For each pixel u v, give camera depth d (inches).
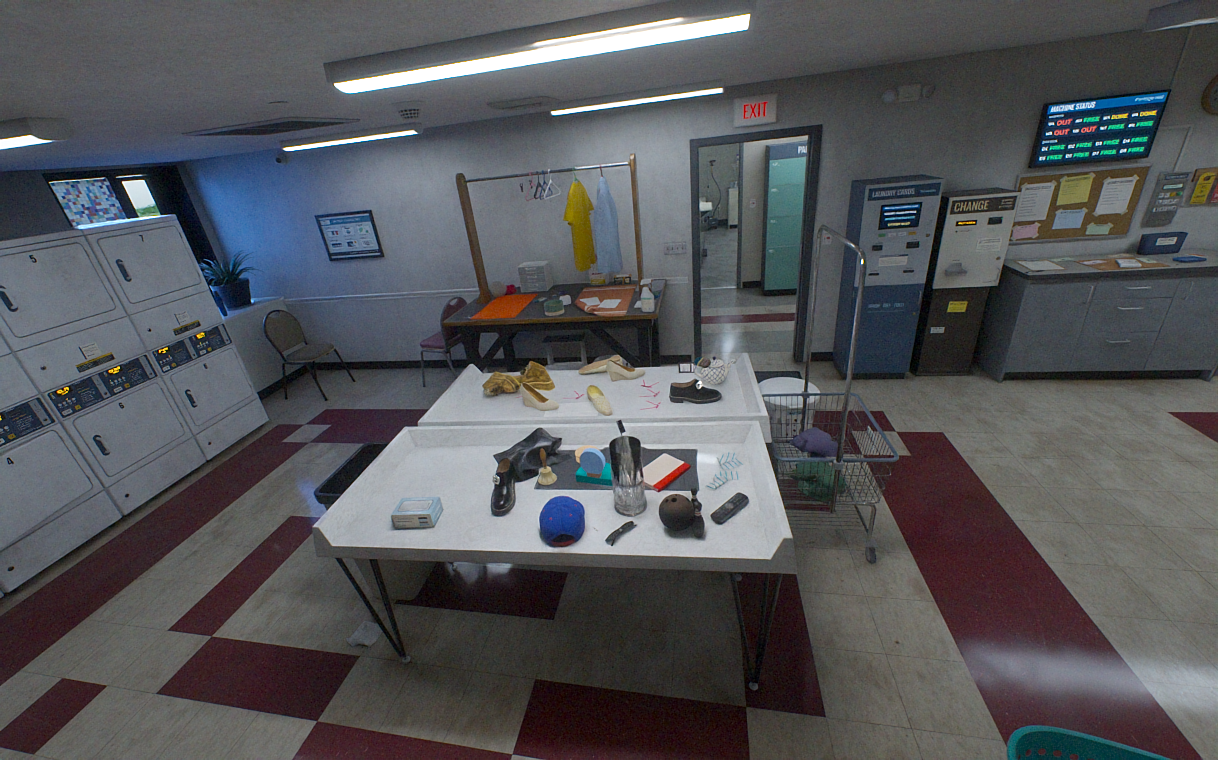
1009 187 152.20
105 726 87.62
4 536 115.31
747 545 66.53
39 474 123.13
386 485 88.23
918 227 146.30
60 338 128.75
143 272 147.75
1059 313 147.44
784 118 155.60
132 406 144.53
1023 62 138.62
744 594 98.06
